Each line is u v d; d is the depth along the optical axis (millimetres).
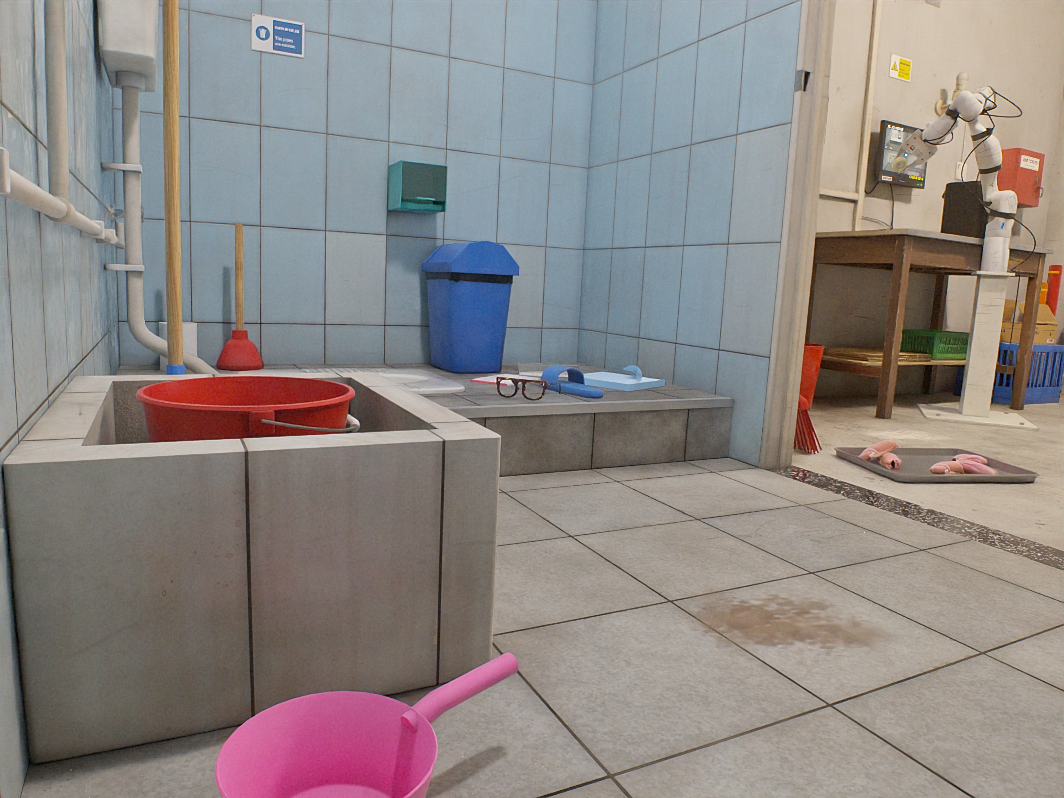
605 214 2589
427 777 543
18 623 621
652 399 1942
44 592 625
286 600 725
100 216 1580
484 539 817
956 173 3632
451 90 2408
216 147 2119
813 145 1808
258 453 690
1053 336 3627
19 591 616
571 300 2746
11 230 663
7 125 649
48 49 776
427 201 2354
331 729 645
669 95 2241
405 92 2341
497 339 2309
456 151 2450
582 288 2747
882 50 3272
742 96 1958
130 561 653
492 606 837
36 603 623
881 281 3513
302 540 723
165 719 689
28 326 737
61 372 958
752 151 1933
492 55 2451
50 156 794
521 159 2561
